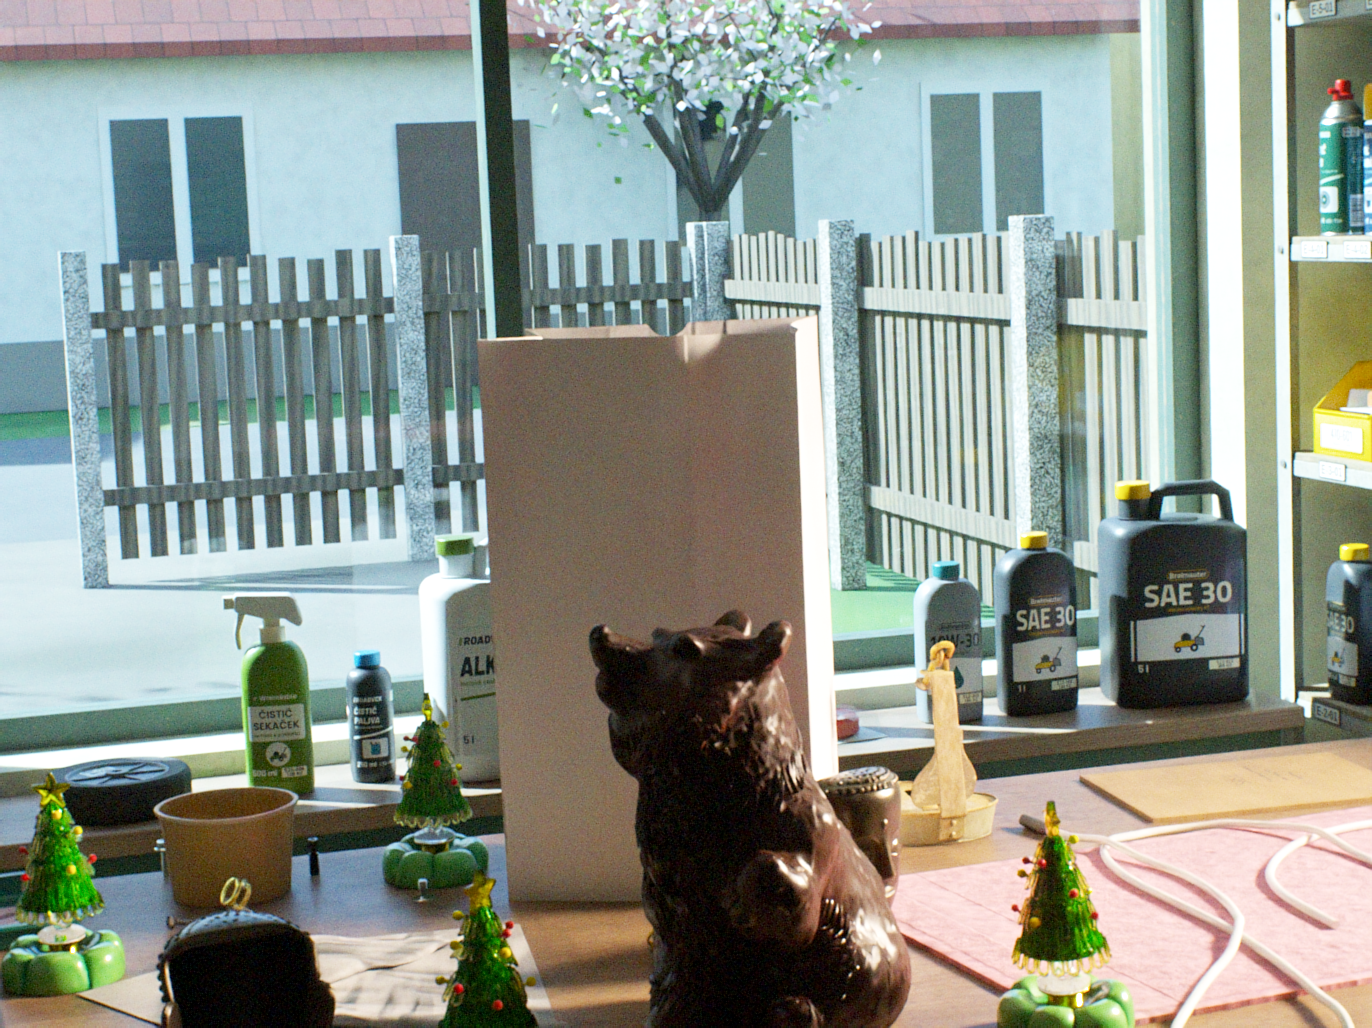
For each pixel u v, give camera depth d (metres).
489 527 1.643
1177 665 3.404
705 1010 1.340
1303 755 1.983
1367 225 3.297
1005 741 3.268
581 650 1.648
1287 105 3.472
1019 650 3.384
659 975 1.390
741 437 1.626
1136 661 3.399
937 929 1.556
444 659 3.118
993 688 3.551
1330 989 1.417
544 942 1.578
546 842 1.668
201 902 1.693
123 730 3.347
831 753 1.753
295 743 3.102
